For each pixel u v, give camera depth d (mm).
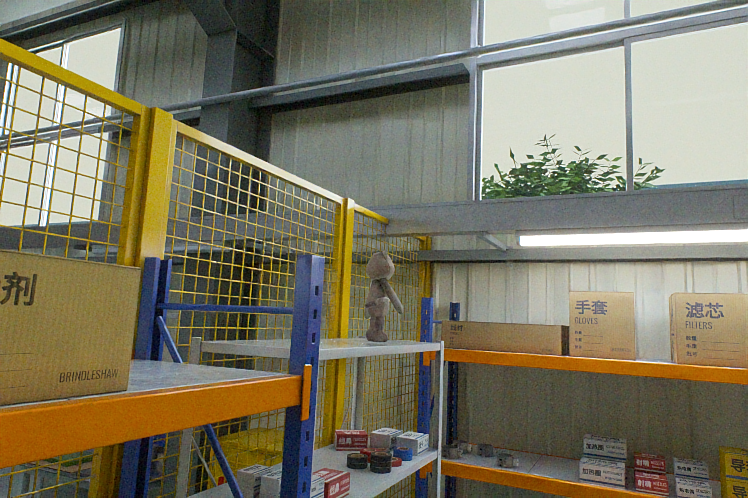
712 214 2131
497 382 3013
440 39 3489
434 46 3509
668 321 2693
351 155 3666
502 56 3265
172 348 1279
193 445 1537
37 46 5483
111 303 744
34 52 5564
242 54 3879
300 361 1095
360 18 3803
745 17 2734
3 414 577
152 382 870
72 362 691
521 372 2965
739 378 2088
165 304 1309
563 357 2376
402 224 2719
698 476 2224
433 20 3541
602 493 2233
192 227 3353
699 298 2214
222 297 3638
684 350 2209
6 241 4190
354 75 3087
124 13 4963
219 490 1505
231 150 1685
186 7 4627
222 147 1648
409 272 3041
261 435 3358
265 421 3650
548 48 3147
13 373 624
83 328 705
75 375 694
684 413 2607
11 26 5774
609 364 2292
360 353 1529
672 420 2624
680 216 2178
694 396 2586
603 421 2753
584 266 2903
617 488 2245
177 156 4407
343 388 2266
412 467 1862
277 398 1011
